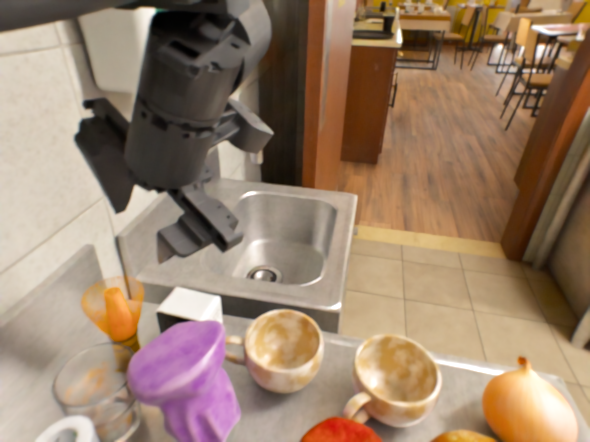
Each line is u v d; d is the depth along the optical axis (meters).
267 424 0.448
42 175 0.480
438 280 2.020
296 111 1.983
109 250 0.624
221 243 0.304
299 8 1.757
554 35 4.215
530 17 5.778
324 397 0.477
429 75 6.041
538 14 5.868
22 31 0.440
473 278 2.043
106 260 0.620
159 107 0.254
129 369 0.376
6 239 0.446
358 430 0.383
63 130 0.503
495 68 6.531
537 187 1.951
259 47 0.297
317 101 1.060
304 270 0.908
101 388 0.445
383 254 2.191
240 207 0.918
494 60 7.110
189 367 0.355
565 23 5.754
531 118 4.327
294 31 1.715
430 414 0.464
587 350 1.688
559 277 1.958
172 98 0.247
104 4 0.147
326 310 0.624
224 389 0.402
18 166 0.448
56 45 0.481
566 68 2.293
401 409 0.405
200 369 0.356
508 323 1.790
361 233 2.362
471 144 3.648
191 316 0.457
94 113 0.344
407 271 2.072
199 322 0.418
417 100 4.866
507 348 1.672
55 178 0.500
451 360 0.526
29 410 0.462
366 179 2.989
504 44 6.006
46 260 0.503
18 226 0.458
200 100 0.250
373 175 3.051
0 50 0.419
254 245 0.986
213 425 0.384
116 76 0.522
